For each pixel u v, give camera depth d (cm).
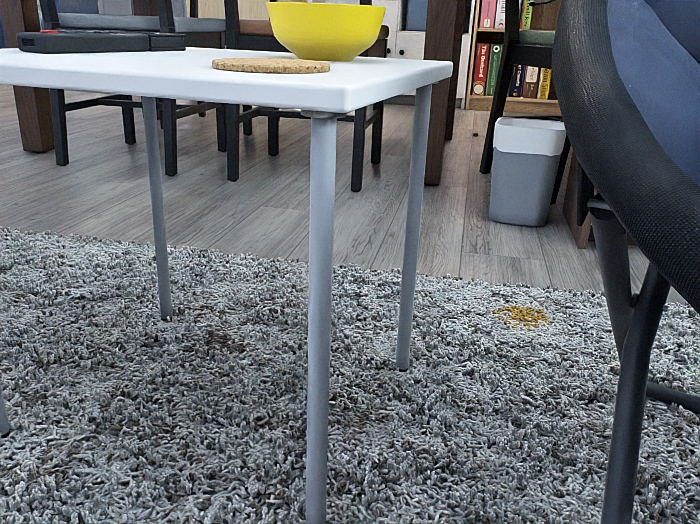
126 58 58.3
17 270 116.6
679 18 49.7
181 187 181.8
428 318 103.8
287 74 47.5
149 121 86.8
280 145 248.0
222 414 75.8
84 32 64.3
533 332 99.2
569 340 97.1
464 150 251.7
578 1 43.1
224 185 185.7
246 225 150.5
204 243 137.4
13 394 79.0
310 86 41.2
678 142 39.9
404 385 83.7
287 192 180.6
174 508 61.4
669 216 28.8
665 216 28.9
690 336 100.6
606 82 36.1
